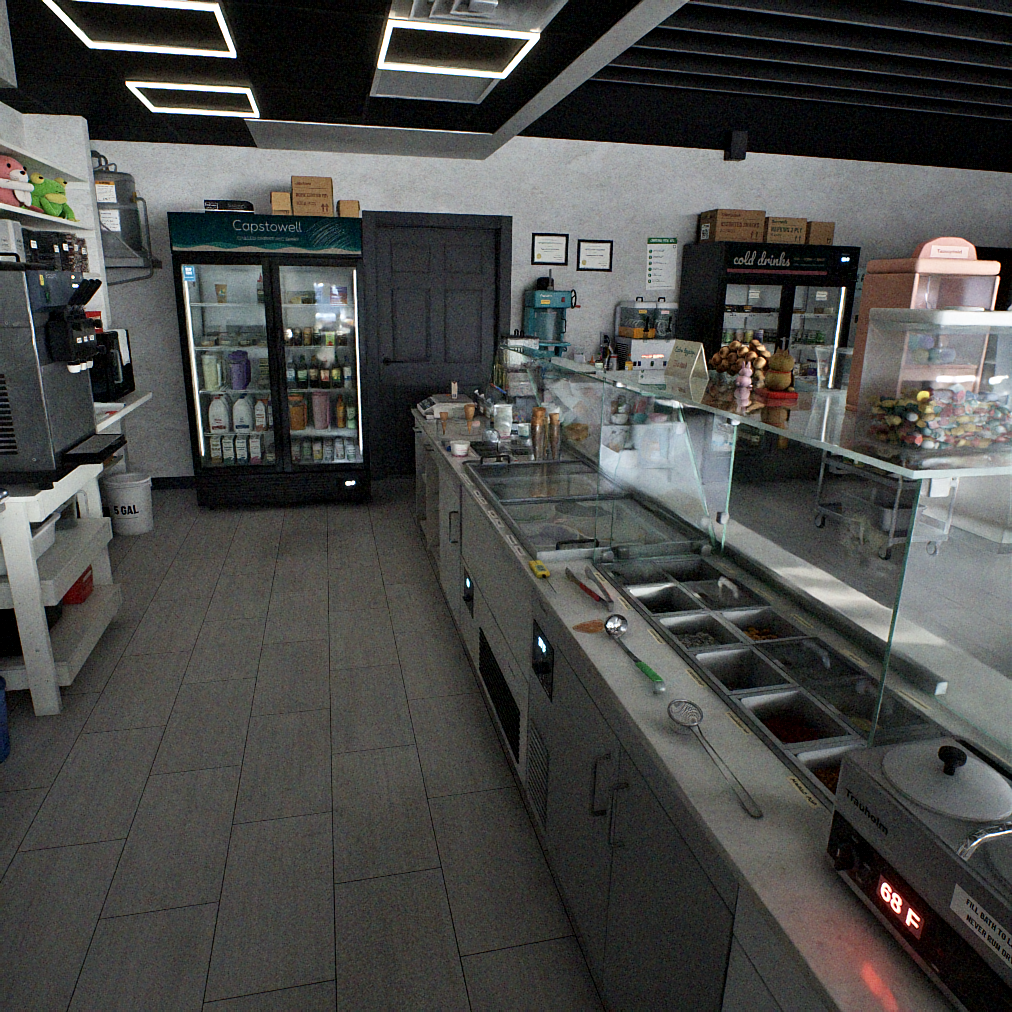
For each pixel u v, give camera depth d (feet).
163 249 17.780
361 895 6.522
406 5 8.695
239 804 7.645
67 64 11.010
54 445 8.540
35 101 13.227
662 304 19.389
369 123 14.938
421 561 14.568
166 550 14.922
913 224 22.188
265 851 7.011
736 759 3.953
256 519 17.001
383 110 13.820
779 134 20.450
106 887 6.535
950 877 2.510
